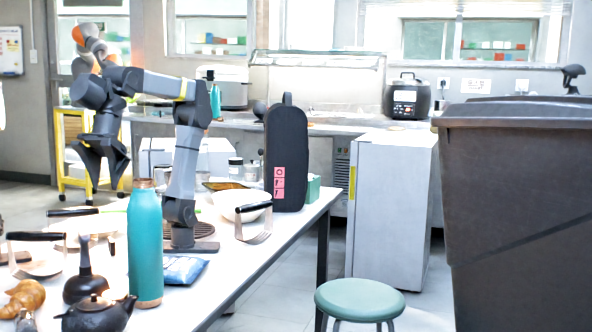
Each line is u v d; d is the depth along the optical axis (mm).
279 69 4724
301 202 1951
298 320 2821
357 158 3173
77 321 958
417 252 3154
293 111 1878
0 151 5755
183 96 1423
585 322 1427
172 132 4552
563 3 4029
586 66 4055
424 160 3043
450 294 3215
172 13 4982
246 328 2722
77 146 1197
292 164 1914
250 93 4842
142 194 1121
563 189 1408
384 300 1943
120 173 1263
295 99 4734
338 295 1971
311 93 4683
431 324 2832
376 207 3178
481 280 1677
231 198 1914
